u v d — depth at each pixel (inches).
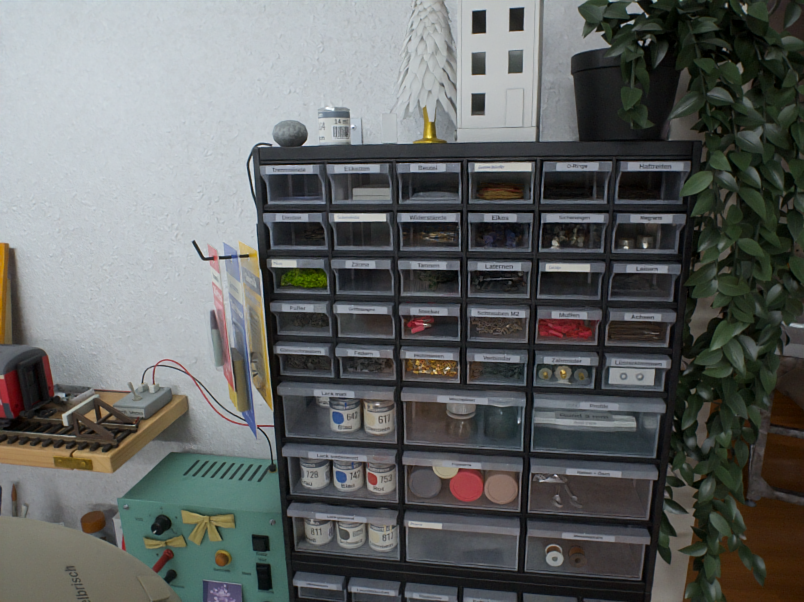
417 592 24.18
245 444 30.24
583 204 18.35
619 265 18.25
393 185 19.08
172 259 28.22
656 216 17.69
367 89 24.80
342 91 24.98
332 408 22.08
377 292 20.32
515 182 24.04
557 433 21.88
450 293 20.36
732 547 22.93
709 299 24.17
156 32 25.55
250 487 26.52
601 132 19.55
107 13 25.67
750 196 15.97
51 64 26.67
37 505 33.62
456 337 20.29
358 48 24.43
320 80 25.00
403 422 21.70
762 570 22.57
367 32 24.21
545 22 23.07
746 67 16.64
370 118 25.09
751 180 15.82
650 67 18.33
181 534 25.54
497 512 21.57
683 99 15.58
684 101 15.59
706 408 25.35
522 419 20.68
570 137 24.03
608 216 18.30
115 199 27.89
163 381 30.05
